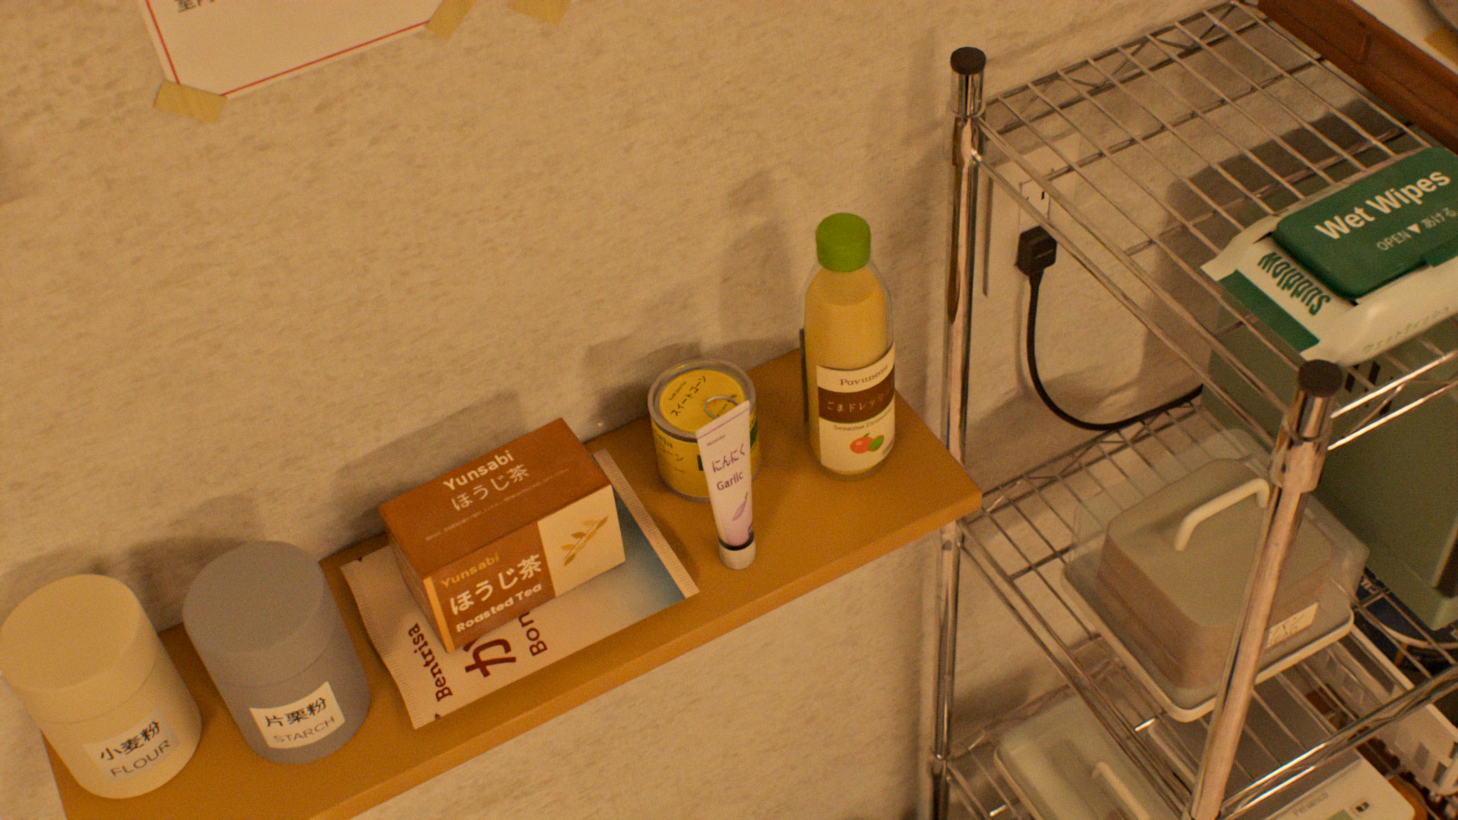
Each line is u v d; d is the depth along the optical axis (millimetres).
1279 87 1227
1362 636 1452
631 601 996
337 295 923
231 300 890
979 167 1120
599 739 1336
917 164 1087
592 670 979
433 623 958
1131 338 1345
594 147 946
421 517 943
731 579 1016
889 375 1004
